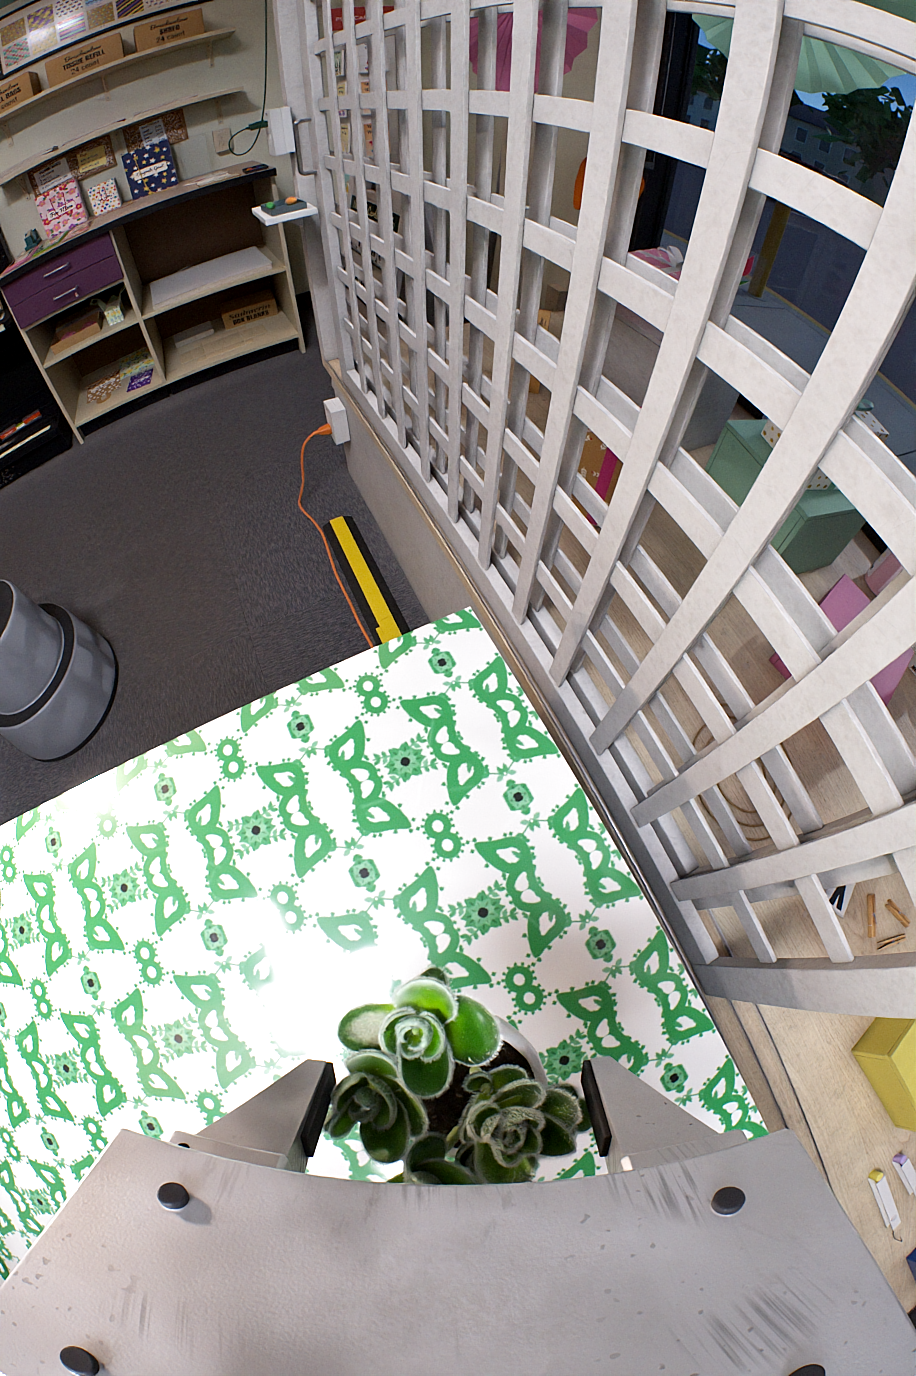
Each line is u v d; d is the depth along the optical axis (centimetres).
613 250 30.6
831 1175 41.5
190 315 195.5
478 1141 10.4
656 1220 5.0
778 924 62.4
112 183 111.5
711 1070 32.5
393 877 40.6
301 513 154.5
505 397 52.4
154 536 152.8
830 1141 44.9
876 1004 27.4
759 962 45.9
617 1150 8.7
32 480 172.7
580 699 74.3
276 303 207.5
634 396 88.7
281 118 56.4
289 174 152.7
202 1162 6.5
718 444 85.0
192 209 148.0
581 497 54.6
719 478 88.6
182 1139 8.3
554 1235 5.1
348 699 47.3
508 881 40.4
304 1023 35.3
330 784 43.9
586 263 30.3
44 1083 30.2
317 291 100.6
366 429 109.1
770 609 31.7
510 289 40.6
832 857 31.4
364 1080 12.4
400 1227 5.5
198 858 40.9
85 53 46.8
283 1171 6.6
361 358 94.4
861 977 29.1
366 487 144.9
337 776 44.2
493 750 45.2
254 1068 33.4
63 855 40.3
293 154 67.0
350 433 135.7
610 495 85.5
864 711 29.3
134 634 136.6
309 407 179.7
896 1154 39.8
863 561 92.4
